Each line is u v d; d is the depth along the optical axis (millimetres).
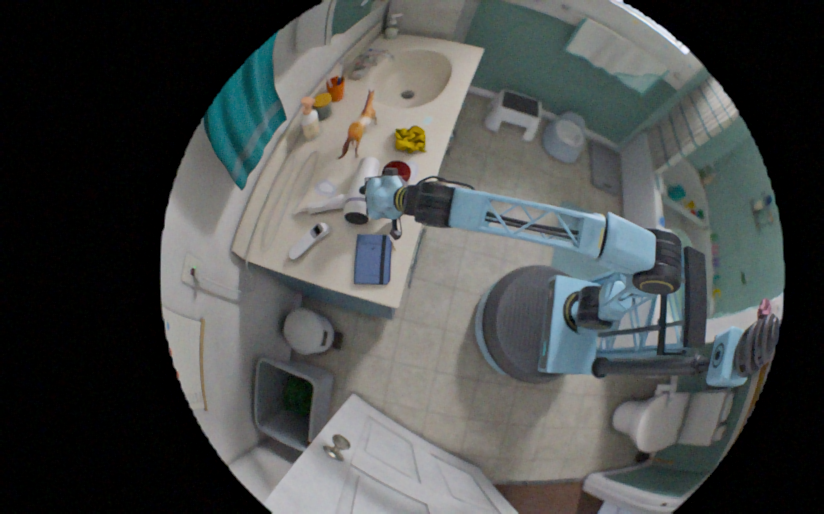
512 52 1622
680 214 2200
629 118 1897
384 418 1463
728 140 1444
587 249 542
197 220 460
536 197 2027
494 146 2044
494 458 1618
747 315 800
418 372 1642
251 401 932
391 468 834
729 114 837
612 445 1790
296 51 555
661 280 529
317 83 860
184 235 401
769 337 273
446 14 1009
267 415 1039
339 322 1601
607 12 954
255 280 933
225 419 633
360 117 836
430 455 1293
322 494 405
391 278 884
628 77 1416
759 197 1192
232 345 777
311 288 1101
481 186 1953
